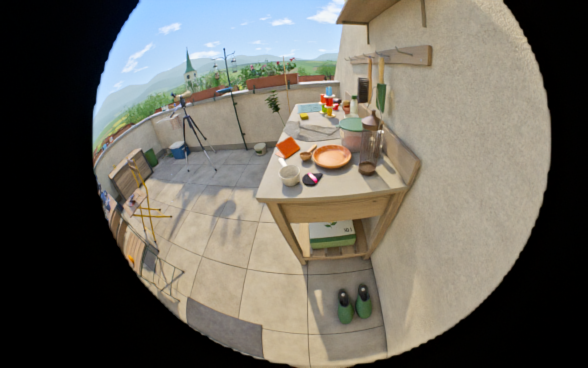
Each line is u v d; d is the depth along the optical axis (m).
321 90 2.071
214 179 1.742
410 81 0.437
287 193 0.461
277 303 0.578
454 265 0.192
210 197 1.443
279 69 1.986
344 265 0.852
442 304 0.145
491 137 0.165
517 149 0.101
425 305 0.209
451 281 0.172
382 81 0.567
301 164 0.600
